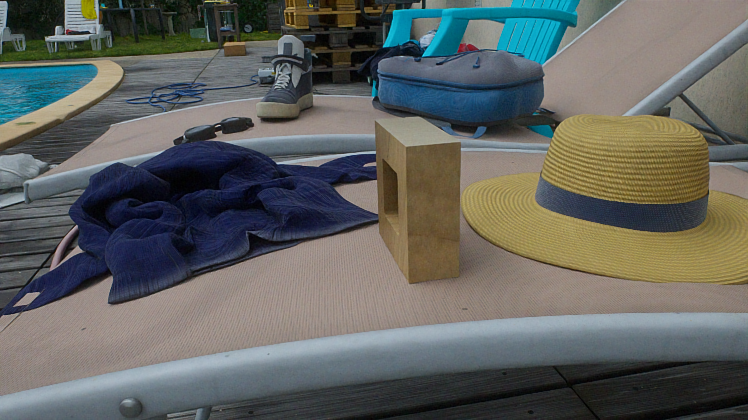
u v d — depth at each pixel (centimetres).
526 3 227.3
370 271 51.0
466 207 63.1
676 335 39.7
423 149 44.1
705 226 58.0
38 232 155.4
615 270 49.1
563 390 85.0
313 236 59.2
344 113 131.6
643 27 136.7
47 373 41.5
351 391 86.3
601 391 84.8
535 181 73.5
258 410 82.8
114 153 111.4
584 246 52.9
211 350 40.2
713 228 58.0
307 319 43.3
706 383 85.8
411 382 87.9
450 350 38.6
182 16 1653.7
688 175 54.8
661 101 108.9
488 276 48.7
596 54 142.7
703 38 114.2
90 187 66.0
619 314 40.6
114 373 38.8
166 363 38.9
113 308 51.5
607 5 221.8
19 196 185.6
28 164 189.9
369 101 149.8
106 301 53.4
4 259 138.5
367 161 85.0
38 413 37.7
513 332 38.8
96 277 60.2
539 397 83.7
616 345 39.6
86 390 37.8
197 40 1215.3
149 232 60.2
